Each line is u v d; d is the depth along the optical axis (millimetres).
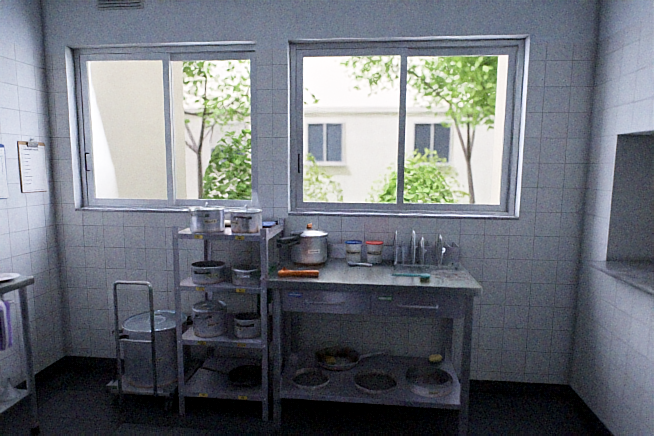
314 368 2609
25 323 2287
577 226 2665
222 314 2575
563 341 2762
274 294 2307
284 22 2701
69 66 2920
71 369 3134
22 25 2706
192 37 2774
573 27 2528
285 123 2779
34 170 2822
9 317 2068
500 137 4460
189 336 2560
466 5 2576
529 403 2733
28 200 2787
